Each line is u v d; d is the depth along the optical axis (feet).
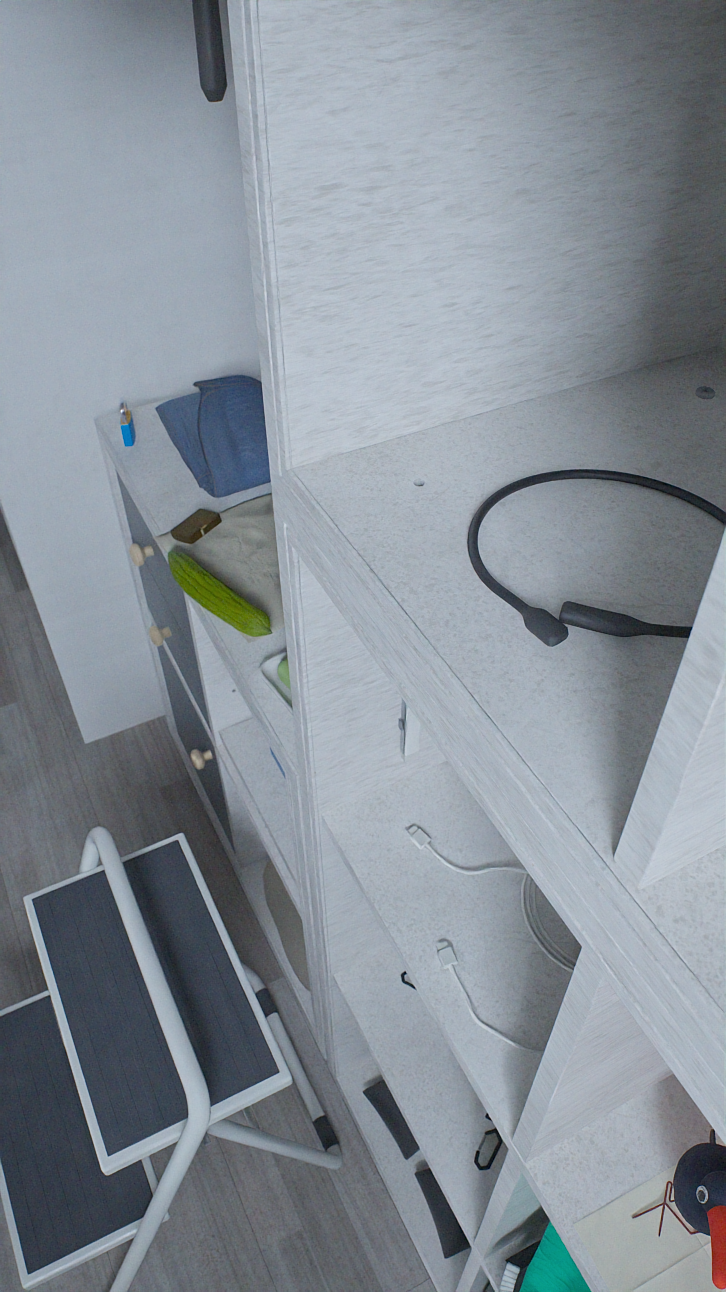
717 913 1.220
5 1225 4.128
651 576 1.707
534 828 1.425
